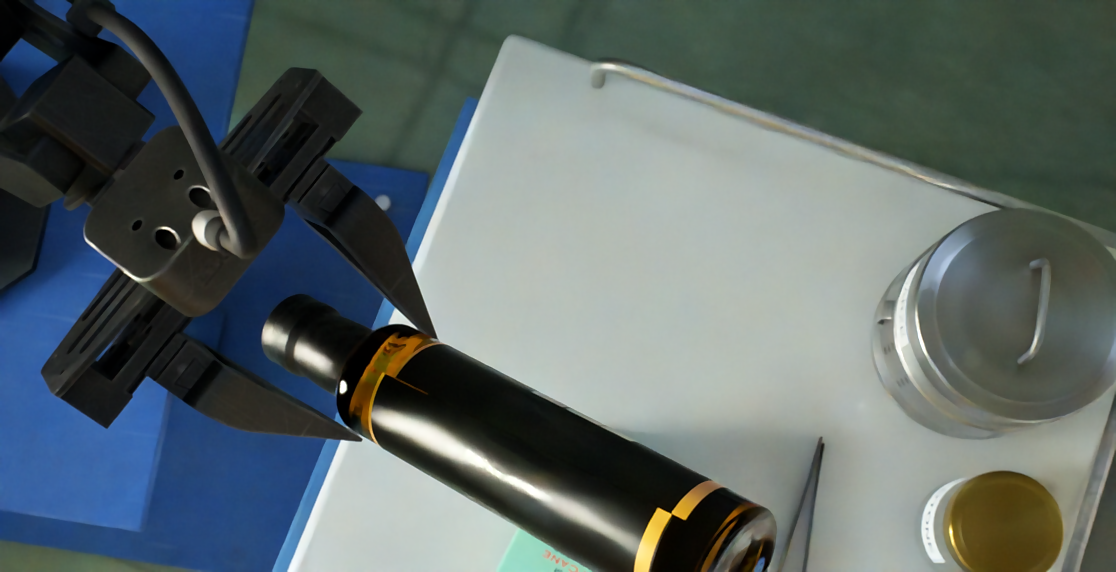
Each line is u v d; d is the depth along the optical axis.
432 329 0.578
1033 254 0.810
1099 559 1.331
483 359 0.920
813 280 0.931
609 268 0.931
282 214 0.442
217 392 0.520
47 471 1.005
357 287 1.798
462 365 0.545
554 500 0.499
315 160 0.531
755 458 0.909
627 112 0.952
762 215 0.939
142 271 0.421
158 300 0.538
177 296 0.427
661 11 1.886
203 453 1.758
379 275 0.549
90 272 1.033
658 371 0.919
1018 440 0.912
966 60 1.876
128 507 1.001
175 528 1.740
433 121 1.855
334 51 1.872
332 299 1.795
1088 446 0.912
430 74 1.867
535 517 0.506
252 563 1.733
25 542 1.736
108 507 1.001
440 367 0.544
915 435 0.912
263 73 1.865
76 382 0.506
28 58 1.063
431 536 0.898
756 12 1.887
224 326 1.788
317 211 0.533
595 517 0.489
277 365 1.779
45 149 0.472
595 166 0.944
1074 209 1.839
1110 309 0.805
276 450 1.759
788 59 1.874
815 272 0.932
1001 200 0.891
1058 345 0.800
